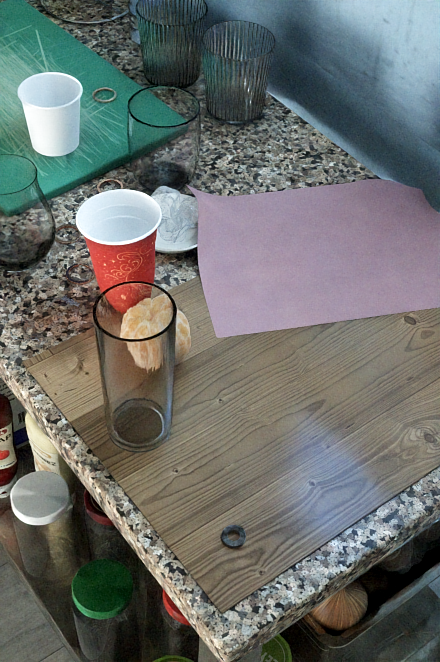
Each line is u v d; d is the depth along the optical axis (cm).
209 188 112.5
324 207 110.6
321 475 86.2
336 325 98.4
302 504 84.1
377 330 98.2
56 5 138.4
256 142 118.6
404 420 90.6
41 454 140.8
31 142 114.9
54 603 142.1
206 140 118.6
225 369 94.0
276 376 93.7
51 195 109.7
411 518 83.8
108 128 117.3
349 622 119.2
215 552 80.7
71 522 151.2
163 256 104.6
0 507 152.5
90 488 86.6
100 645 138.0
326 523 83.0
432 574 125.0
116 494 84.4
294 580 79.5
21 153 113.5
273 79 138.1
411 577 132.3
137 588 144.1
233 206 110.2
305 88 133.1
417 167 121.5
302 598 78.5
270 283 102.1
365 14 117.4
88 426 88.9
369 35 118.4
